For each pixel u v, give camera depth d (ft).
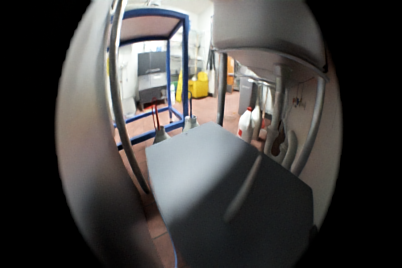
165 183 0.475
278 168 0.495
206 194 0.437
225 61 1.097
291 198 0.247
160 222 0.876
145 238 0.463
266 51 0.557
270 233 0.172
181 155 0.688
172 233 0.255
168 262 0.425
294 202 0.210
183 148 0.758
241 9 0.506
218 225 0.295
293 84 1.120
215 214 0.342
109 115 0.603
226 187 0.466
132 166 0.907
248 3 0.400
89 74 0.169
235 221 0.296
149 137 1.544
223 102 1.329
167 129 1.768
